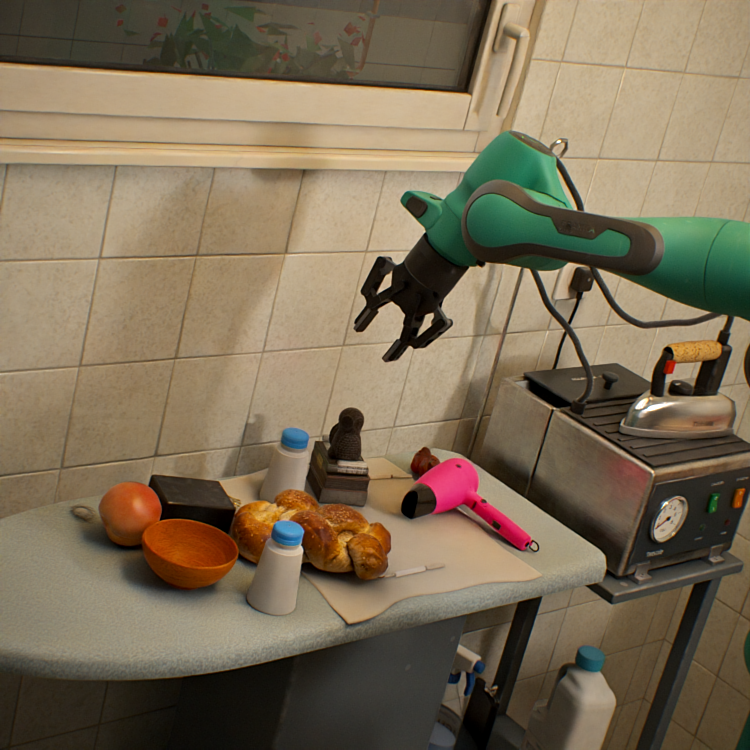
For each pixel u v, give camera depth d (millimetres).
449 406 2642
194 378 2254
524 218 1903
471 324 2588
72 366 2108
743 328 3115
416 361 2541
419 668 2293
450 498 2323
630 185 2697
